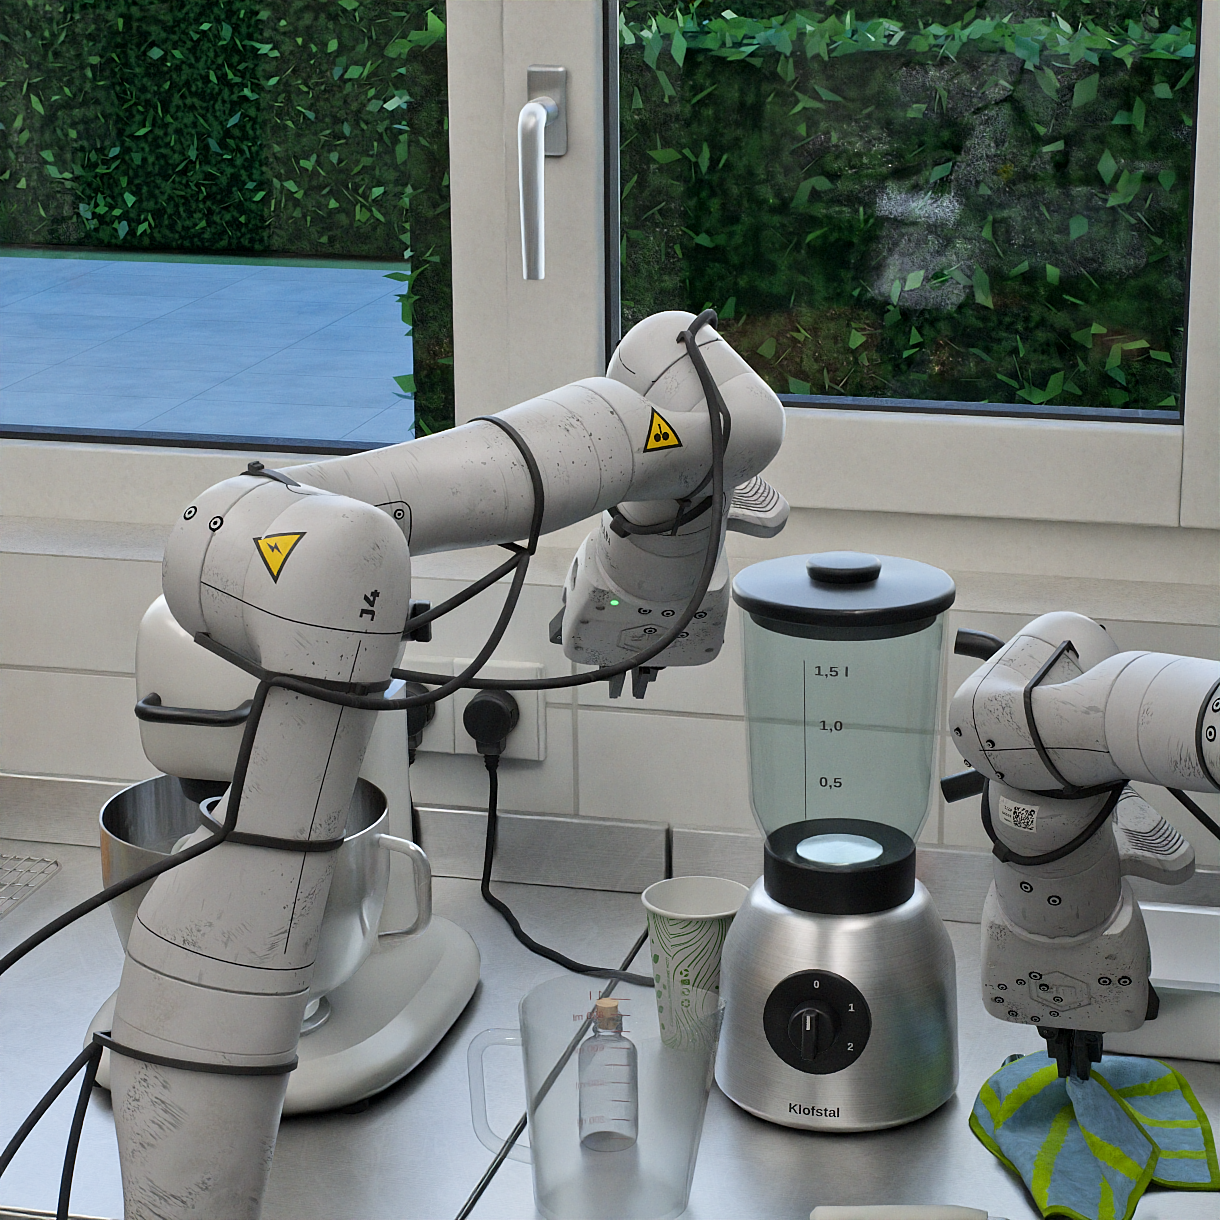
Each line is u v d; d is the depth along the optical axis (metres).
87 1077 1.495
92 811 2.577
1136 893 2.363
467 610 2.462
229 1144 1.470
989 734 1.667
